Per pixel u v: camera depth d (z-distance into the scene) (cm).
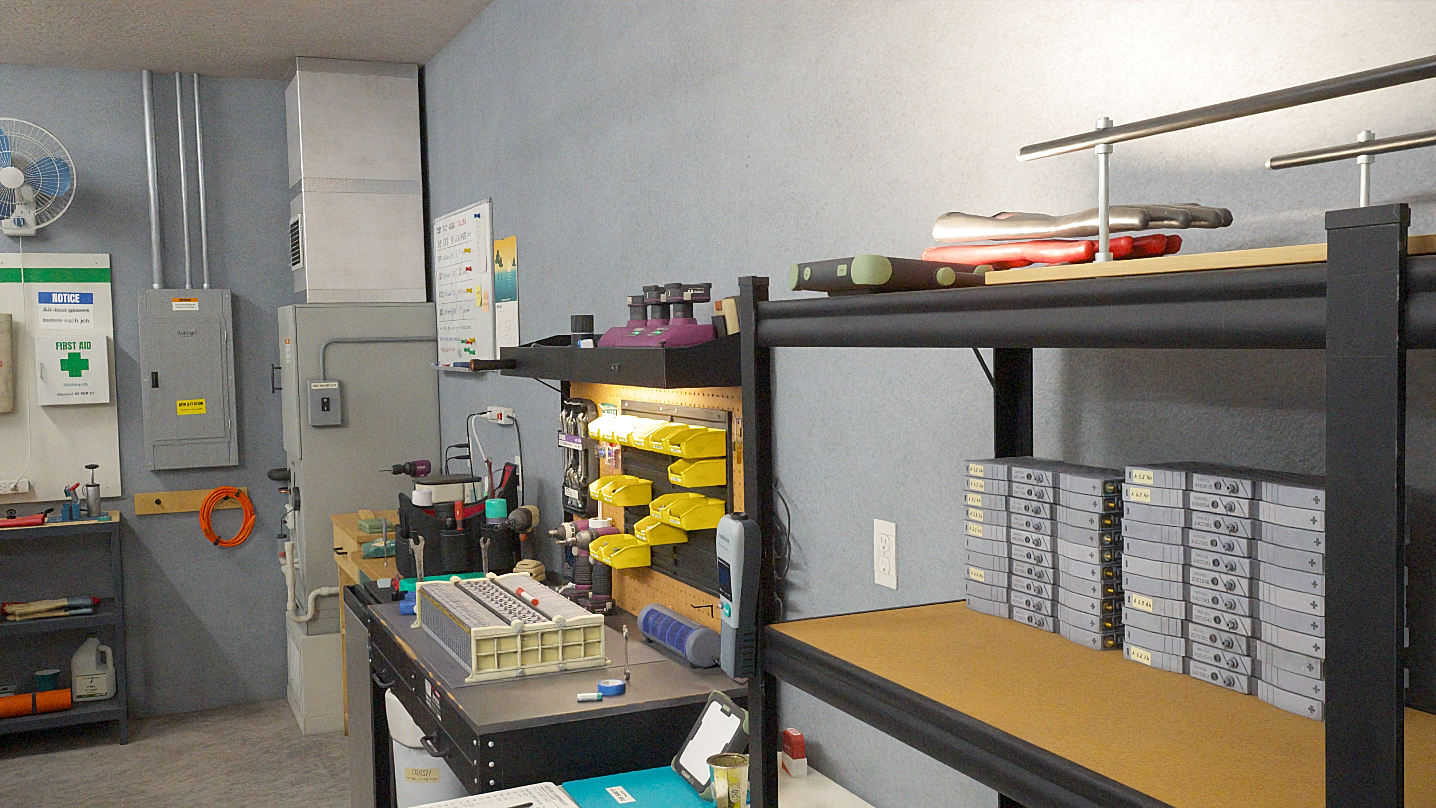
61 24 475.0
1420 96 132.5
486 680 273.7
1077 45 178.5
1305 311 87.2
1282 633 126.6
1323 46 142.6
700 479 271.7
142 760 512.8
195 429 564.5
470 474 479.1
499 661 276.2
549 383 409.6
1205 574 135.9
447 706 267.7
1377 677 82.8
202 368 564.5
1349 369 83.6
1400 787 82.2
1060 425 185.0
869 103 228.1
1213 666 135.8
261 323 583.1
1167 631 141.0
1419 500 134.4
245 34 493.7
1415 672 135.8
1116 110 172.1
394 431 549.5
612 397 340.9
